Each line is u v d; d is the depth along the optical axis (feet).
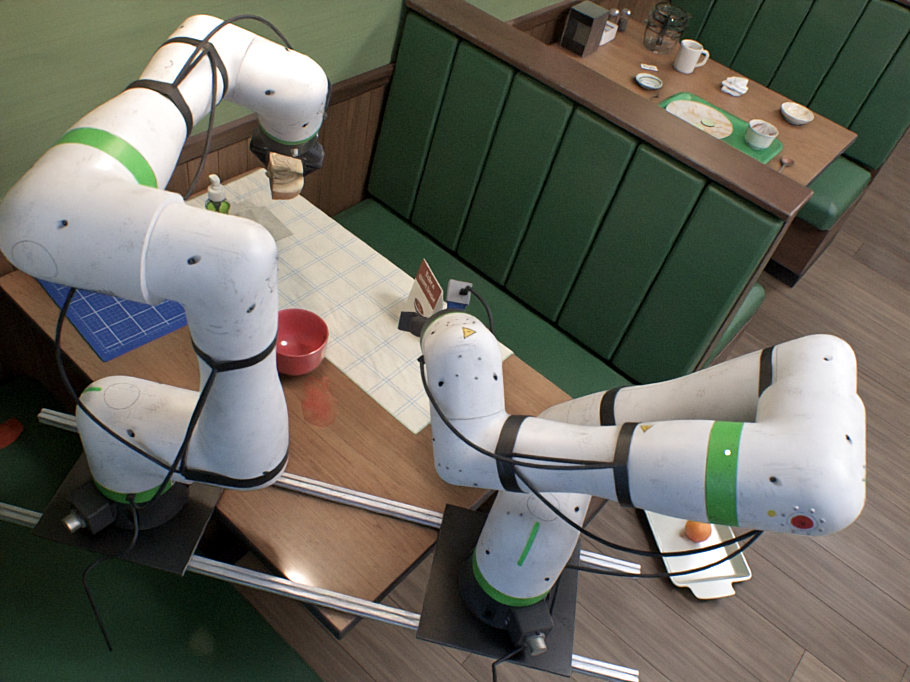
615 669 3.990
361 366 5.181
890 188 13.302
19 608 4.600
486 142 6.814
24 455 5.298
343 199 7.873
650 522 7.473
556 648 3.990
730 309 6.192
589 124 6.124
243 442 3.345
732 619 7.082
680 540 7.521
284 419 3.488
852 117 10.288
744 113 8.813
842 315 10.550
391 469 4.668
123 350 4.910
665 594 7.139
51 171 2.588
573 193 6.458
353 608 3.966
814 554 7.740
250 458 3.448
